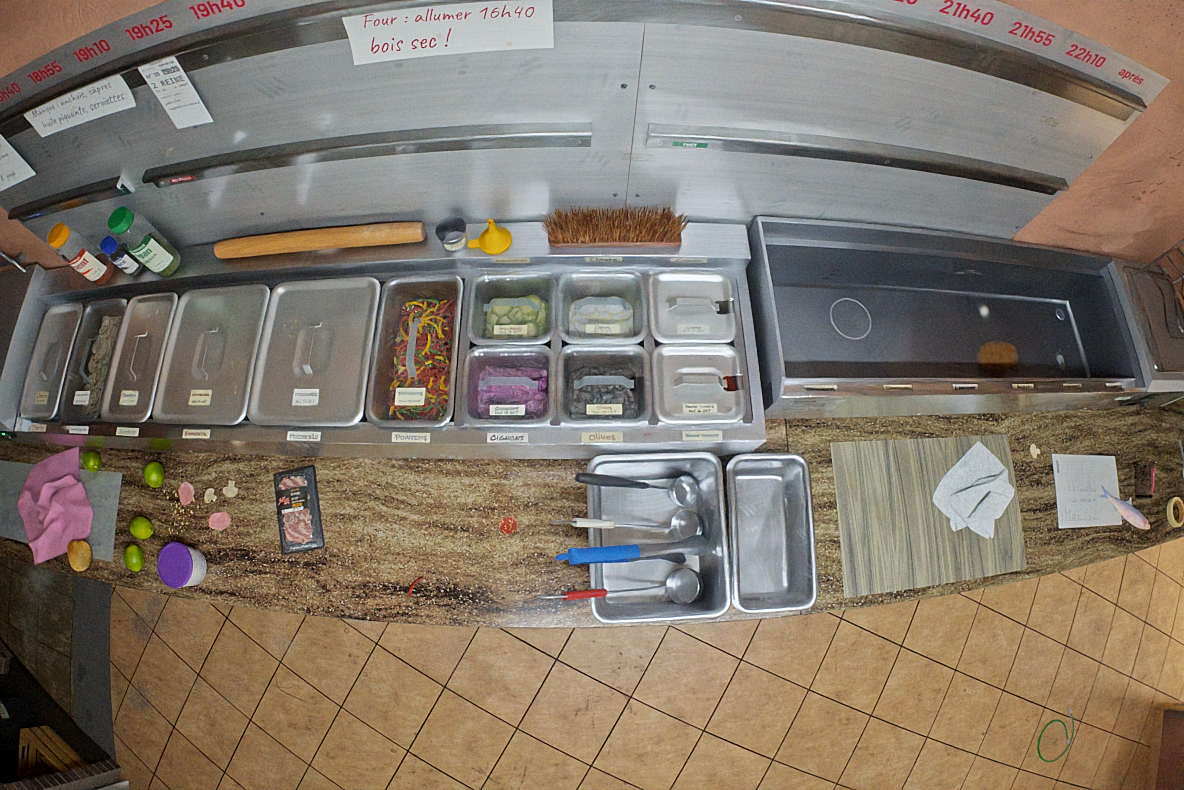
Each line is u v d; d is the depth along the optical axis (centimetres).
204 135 78.2
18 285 100.6
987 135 81.6
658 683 184.5
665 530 117.2
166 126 73.9
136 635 177.5
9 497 110.1
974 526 115.9
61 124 64.1
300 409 100.2
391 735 174.1
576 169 97.1
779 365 99.2
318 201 100.6
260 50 63.3
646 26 67.3
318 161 88.3
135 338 101.5
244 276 108.3
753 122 85.1
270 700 174.8
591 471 106.0
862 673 185.6
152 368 101.9
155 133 74.8
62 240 88.0
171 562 102.9
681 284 110.8
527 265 111.7
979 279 123.1
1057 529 118.0
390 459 120.4
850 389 104.0
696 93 79.4
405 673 182.2
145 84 63.2
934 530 117.9
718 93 79.2
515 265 111.6
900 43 65.2
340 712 175.6
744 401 102.3
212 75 66.4
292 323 106.1
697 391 104.0
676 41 69.8
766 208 108.2
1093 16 51.9
